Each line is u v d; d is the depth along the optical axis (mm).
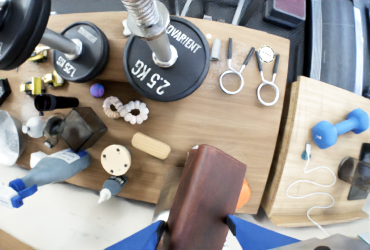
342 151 421
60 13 1204
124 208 479
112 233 365
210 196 135
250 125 436
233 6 1195
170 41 304
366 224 427
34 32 143
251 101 429
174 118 437
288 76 1249
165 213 250
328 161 425
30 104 437
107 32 413
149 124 439
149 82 314
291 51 1224
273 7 1007
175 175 392
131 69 311
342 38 1061
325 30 1060
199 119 436
